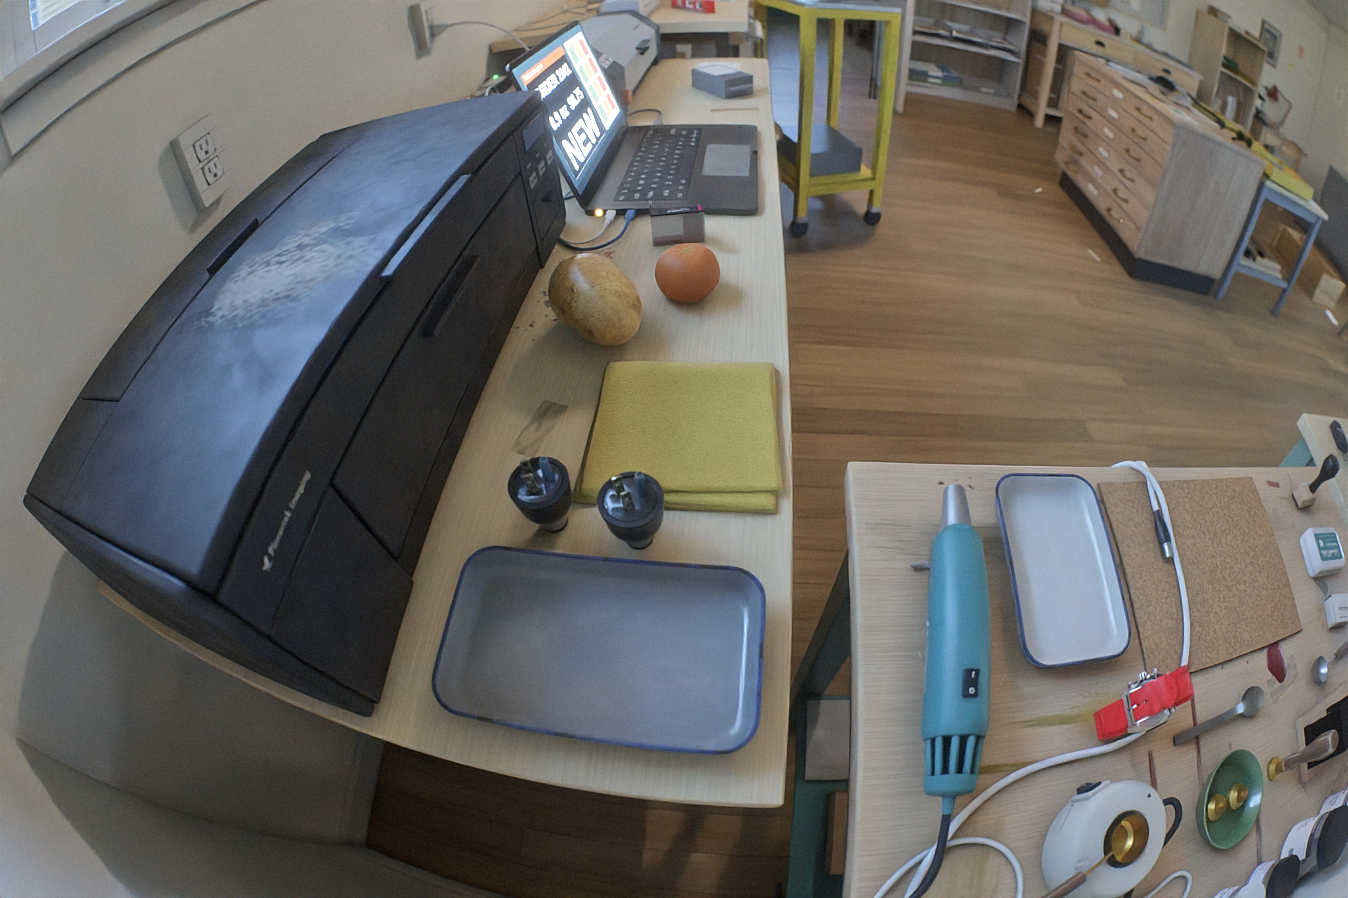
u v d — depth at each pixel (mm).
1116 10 2637
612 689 330
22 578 238
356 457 309
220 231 421
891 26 1488
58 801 138
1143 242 1763
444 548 401
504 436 471
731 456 438
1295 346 1646
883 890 249
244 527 214
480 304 474
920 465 468
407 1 865
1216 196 1483
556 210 646
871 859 269
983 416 1465
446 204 375
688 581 373
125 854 165
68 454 230
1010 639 358
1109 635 342
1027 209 2270
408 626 359
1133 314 1762
